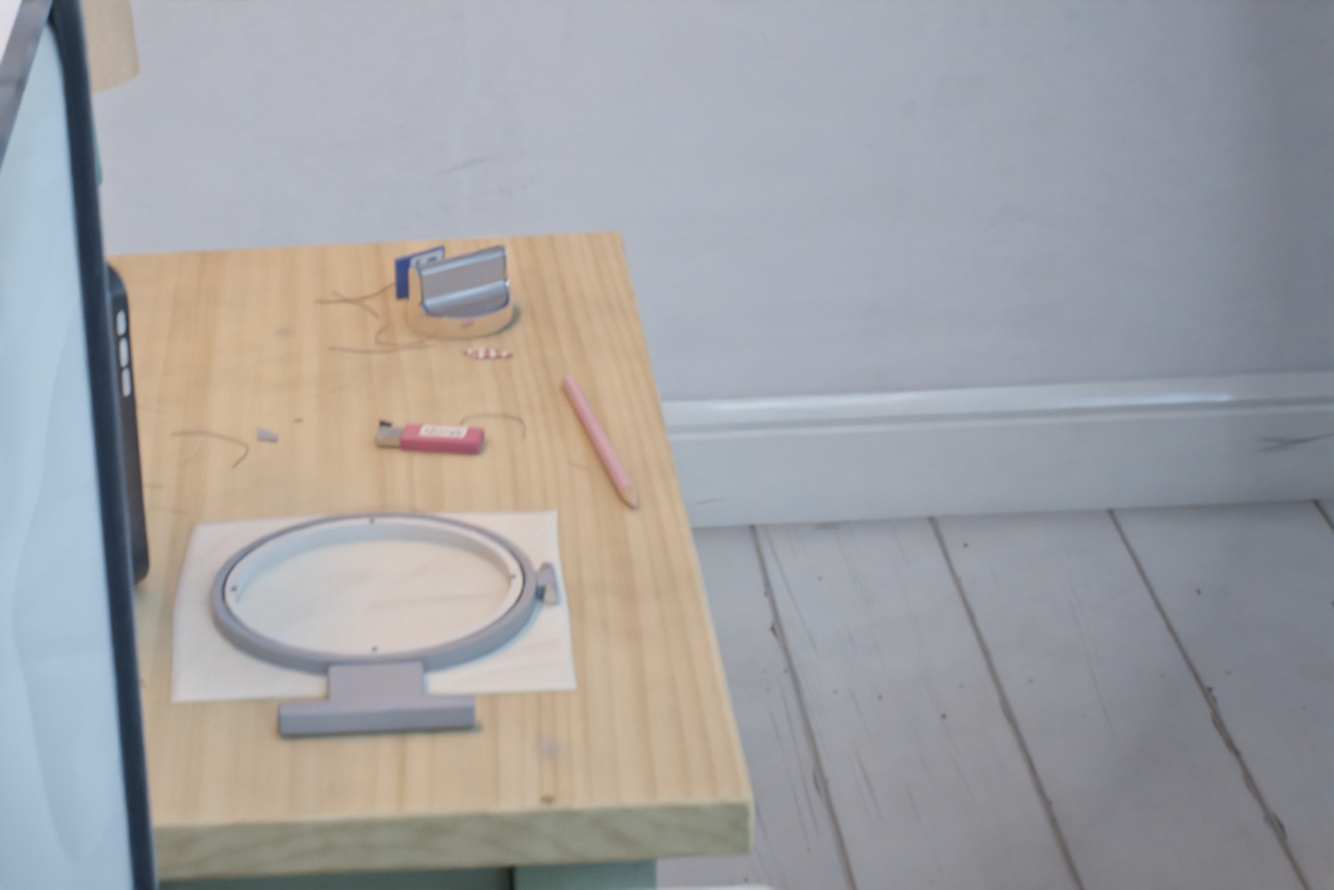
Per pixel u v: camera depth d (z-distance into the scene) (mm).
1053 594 2914
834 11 2910
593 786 1226
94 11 1261
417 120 2950
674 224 2987
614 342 1637
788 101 2942
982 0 2906
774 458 3054
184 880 1283
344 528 1432
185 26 2918
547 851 1222
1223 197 2974
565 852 1222
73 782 964
